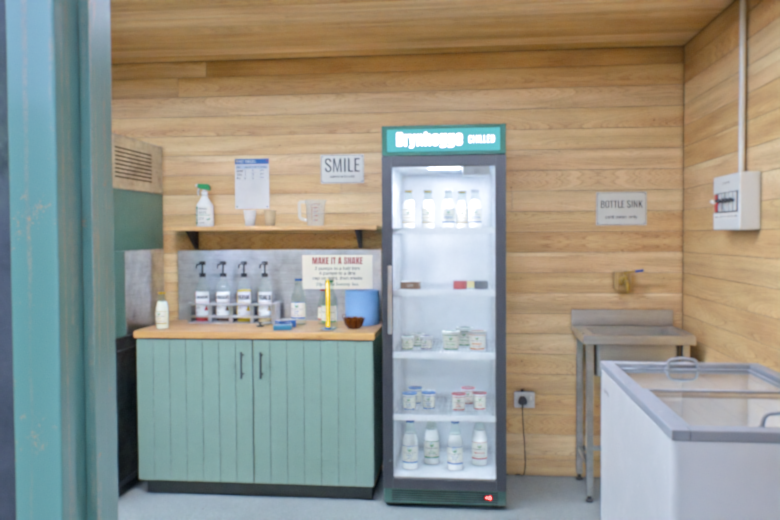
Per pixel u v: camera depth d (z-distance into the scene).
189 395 4.015
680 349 4.280
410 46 4.208
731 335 3.474
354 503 3.934
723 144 3.576
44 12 0.732
